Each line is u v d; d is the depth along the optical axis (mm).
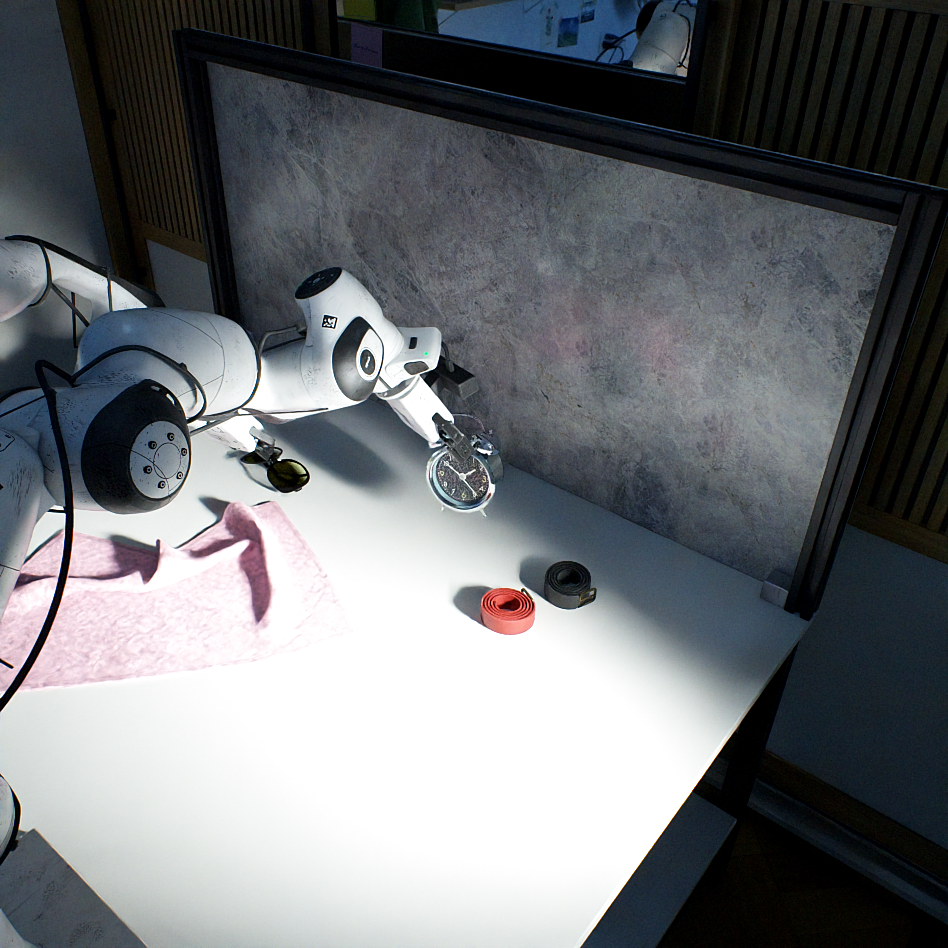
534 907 997
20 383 2405
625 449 1496
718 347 1304
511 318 1527
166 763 1137
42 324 2391
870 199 1058
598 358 1449
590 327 1432
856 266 1132
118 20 2098
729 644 1328
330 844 1053
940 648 1498
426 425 1306
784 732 1795
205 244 1919
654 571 1454
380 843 1055
